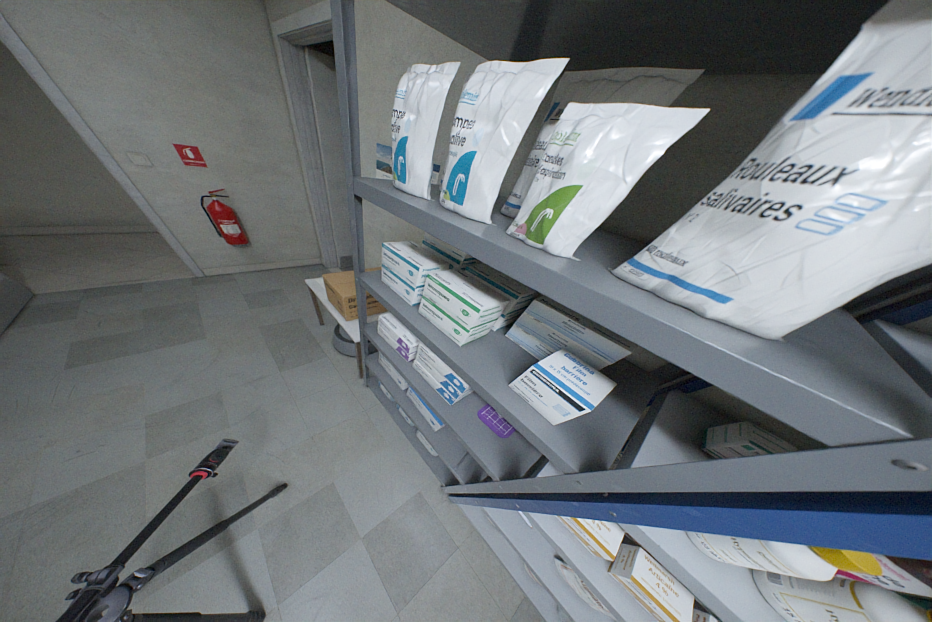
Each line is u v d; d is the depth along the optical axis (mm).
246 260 2314
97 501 936
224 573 851
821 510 192
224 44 1351
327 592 858
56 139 1945
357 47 944
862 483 169
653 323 224
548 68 262
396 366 887
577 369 449
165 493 989
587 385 419
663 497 306
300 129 1705
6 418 1095
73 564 808
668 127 214
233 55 1395
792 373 183
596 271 301
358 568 918
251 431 1235
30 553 811
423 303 633
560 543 550
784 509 209
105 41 1165
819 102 163
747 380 192
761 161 183
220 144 1636
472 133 327
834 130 155
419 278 604
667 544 332
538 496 536
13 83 1692
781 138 175
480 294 519
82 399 1213
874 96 147
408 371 876
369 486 1136
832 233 164
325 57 1490
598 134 240
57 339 1450
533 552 757
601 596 498
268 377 1500
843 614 252
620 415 504
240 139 1670
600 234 519
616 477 331
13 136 1838
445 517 1093
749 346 207
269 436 1231
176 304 1861
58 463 1004
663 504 296
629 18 298
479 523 1031
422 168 439
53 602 745
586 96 325
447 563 973
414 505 1108
